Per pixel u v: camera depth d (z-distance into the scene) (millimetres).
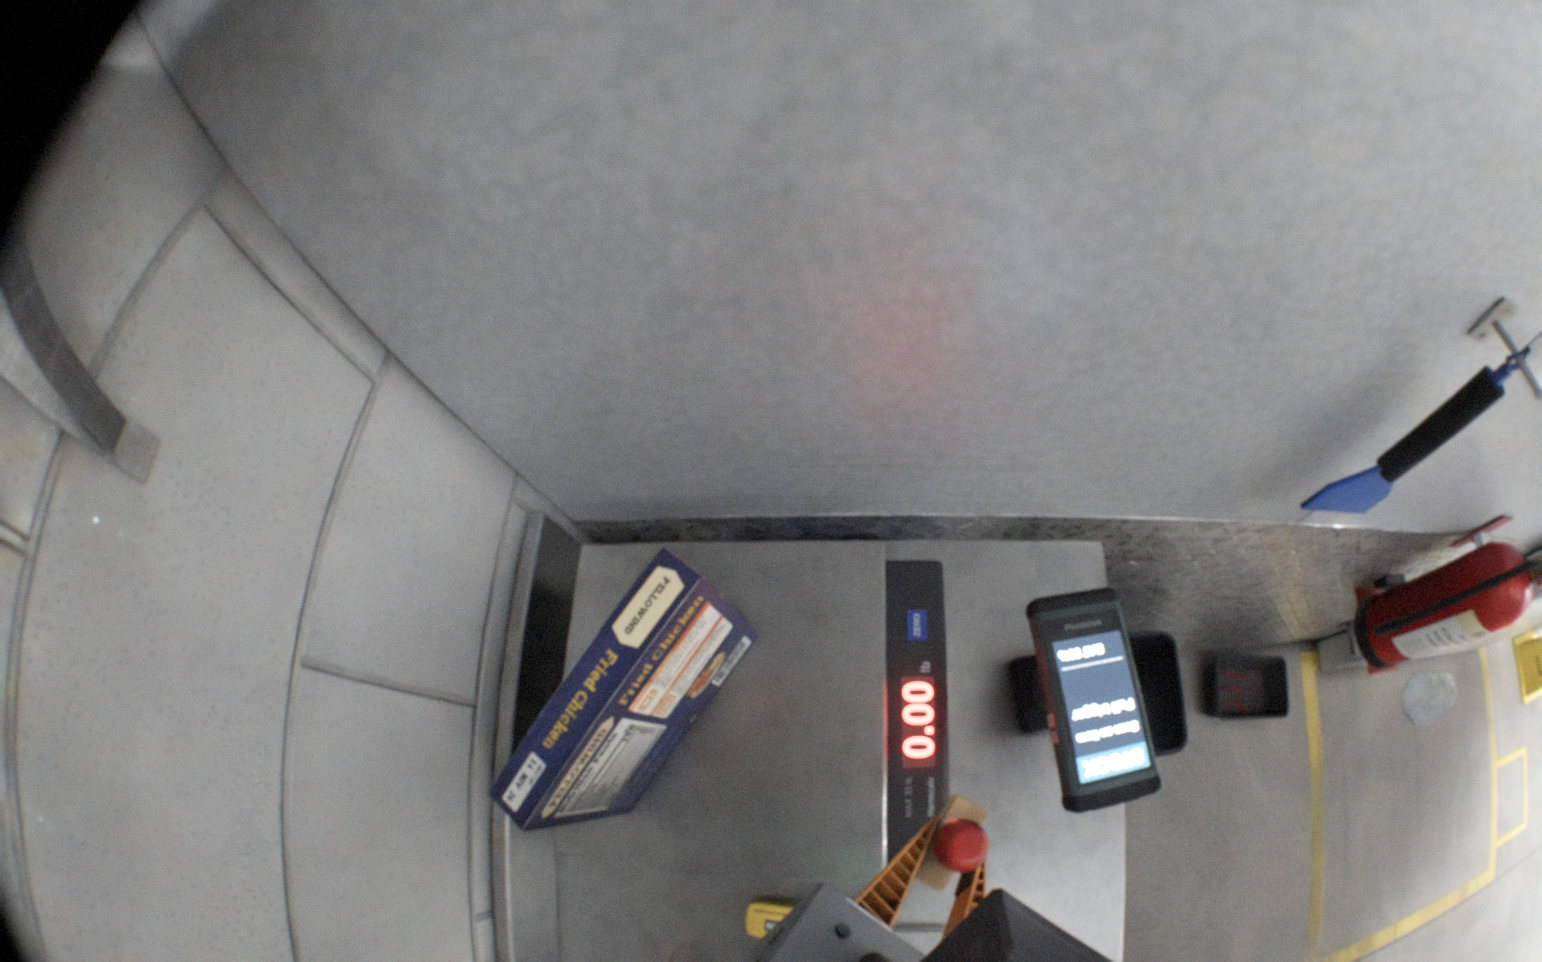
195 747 135
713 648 400
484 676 432
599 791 348
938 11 139
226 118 74
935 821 299
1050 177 215
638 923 460
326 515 252
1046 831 489
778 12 139
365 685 285
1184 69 145
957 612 559
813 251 267
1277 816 1272
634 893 470
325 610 252
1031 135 194
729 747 450
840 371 369
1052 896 468
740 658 471
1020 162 209
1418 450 313
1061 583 567
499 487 458
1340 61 110
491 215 212
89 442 65
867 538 654
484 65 131
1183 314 294
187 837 113
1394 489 480
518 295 272
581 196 215
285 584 217
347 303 237
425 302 259
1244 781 1312
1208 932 1178
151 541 115
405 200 184
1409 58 88
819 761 446
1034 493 546
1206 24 121
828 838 426
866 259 273
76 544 63
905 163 214
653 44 145
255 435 185
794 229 252
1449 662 1382
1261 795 1295
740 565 501
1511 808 1159
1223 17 115
